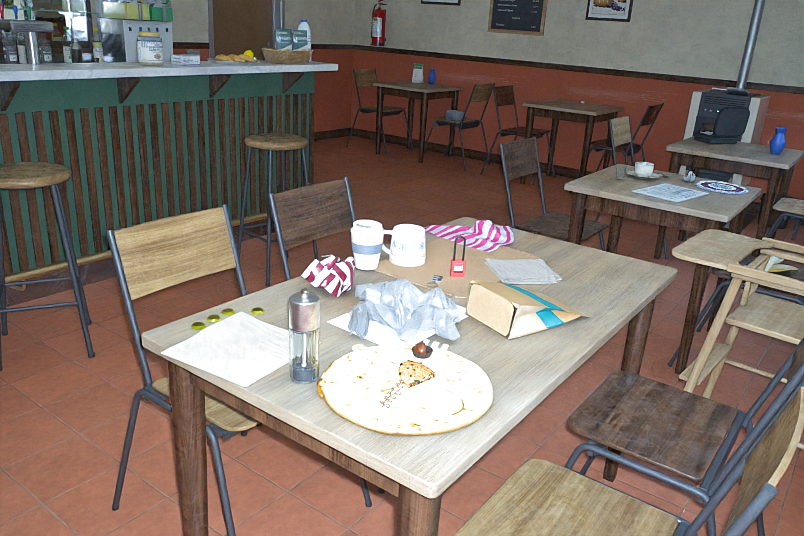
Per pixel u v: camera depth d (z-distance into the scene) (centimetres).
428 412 117.2
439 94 691.8
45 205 320.6
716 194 298.3
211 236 197.0
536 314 155.2
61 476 208.8
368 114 806.3
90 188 336.7
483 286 154.6
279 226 217.7
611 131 453.3
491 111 708.2
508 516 137.0
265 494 206.7
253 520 195.9
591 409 177.6
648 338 329.2
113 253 172.5
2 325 290.4
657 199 282.4
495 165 709.2
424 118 678.6
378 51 773.4
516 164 345.9
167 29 547.2
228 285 360.0
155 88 353.4
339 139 799.7
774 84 549.4
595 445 164.5
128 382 262.6
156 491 205.0
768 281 202.2
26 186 248.1
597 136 647.5
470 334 149.4
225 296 346.1
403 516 111.2
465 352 141.1
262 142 345.1
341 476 216.9
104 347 287.8
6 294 317.1
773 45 543.6
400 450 107.8
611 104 632.1
